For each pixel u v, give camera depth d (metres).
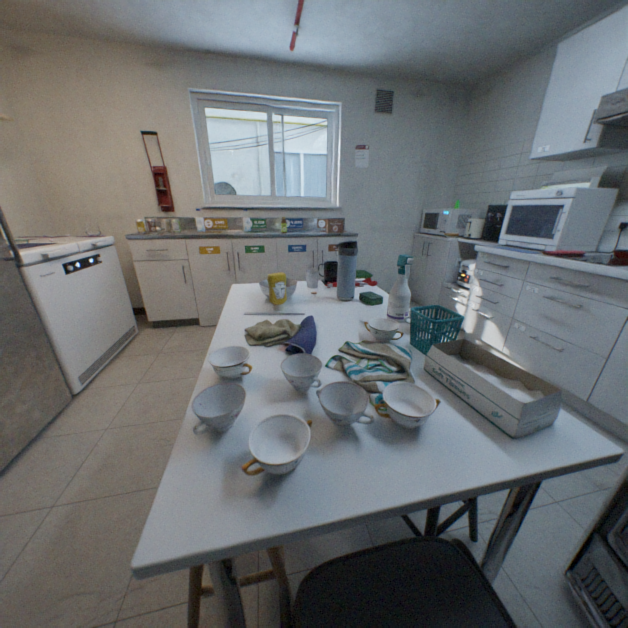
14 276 1.240
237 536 0.318
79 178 2.339
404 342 0.789
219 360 0.636
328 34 1.952
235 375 0.599
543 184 1.931
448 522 0.823
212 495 0.363
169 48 2.146
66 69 2.076
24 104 2.097
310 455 0.423
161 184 2.434
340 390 0.514
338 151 2.743
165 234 2.238
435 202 3.123
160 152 2.321
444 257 2.691
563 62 1.664
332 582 0.496
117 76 2.152
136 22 1.848
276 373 0.634
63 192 2.351
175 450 0.430
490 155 2.601
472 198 2.857
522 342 1.801
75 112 2.177
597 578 0.727
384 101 2.623
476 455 0.427
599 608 0.726
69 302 1.593
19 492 1.080
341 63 2.338
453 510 1.032
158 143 2.284
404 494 0.367
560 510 1.037
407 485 0.379
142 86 2.206
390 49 2.126
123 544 0.917
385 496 0.364
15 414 1.199
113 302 2.052
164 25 1.876
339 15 1.760
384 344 0.739
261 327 0.827
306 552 0.901
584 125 1.580
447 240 2.601
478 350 0.624
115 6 1.703
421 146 2.856
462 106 2.796
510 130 2.383
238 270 2.469
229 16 1.781
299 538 0.332
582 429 0.480
